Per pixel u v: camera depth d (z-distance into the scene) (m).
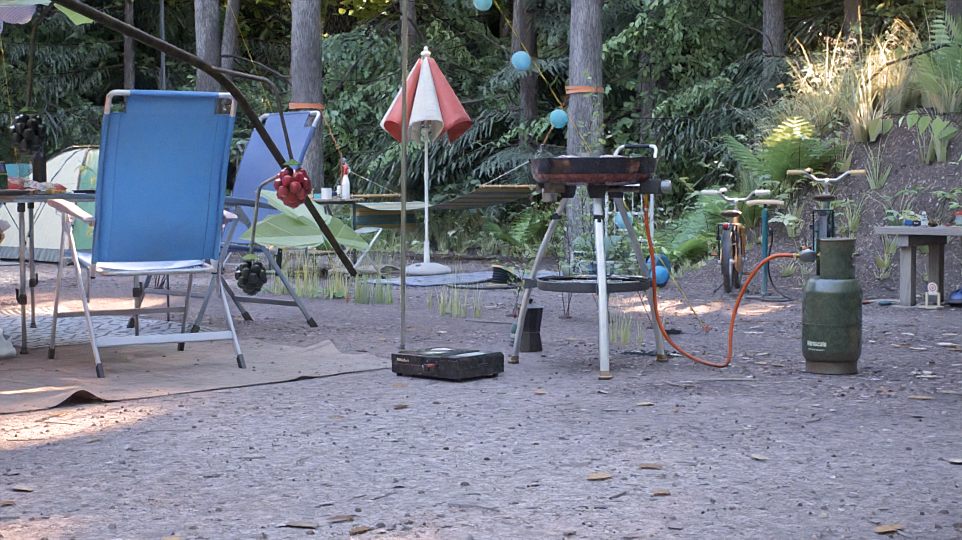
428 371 5.566
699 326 7.574
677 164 15.602
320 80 15.511
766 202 9.392
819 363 5.702
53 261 13.963
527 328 6.493
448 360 5.510
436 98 11.849
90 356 6.365
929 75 11.184
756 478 3.671
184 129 5.779
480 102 18.473
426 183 12.127
